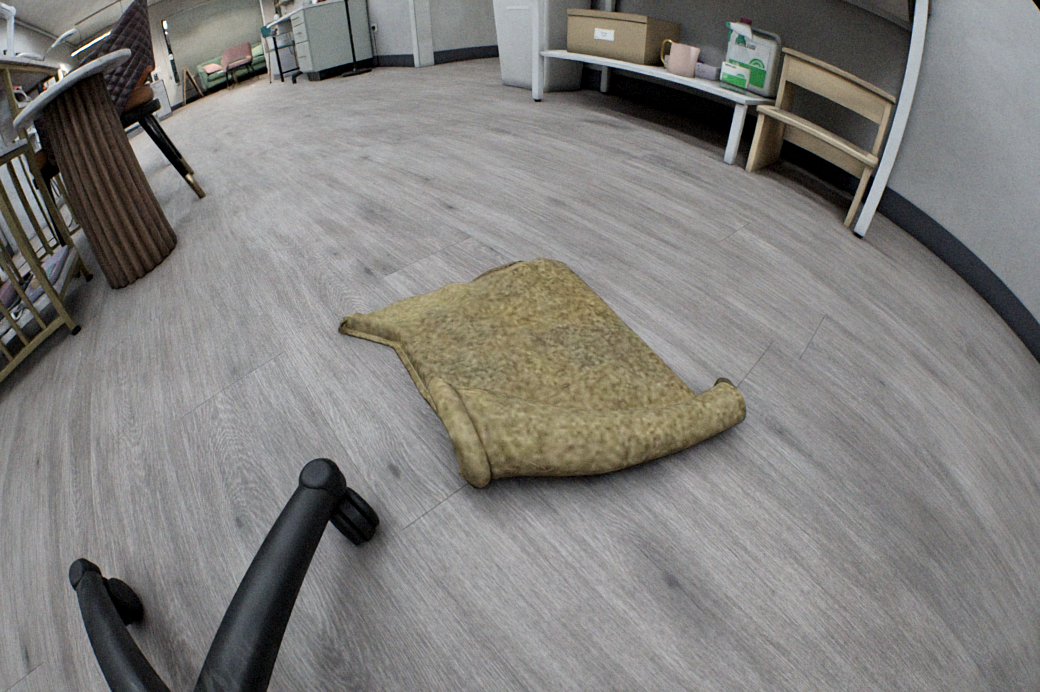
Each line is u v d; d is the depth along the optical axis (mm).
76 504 386
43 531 352
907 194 821
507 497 404
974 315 620
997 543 266
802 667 267
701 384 484
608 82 1560
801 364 501
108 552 350
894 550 317
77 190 517
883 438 413
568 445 374
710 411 405
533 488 409
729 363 505
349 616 332
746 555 348
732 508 381
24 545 331
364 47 2710
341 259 685
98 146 499
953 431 403
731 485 397
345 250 704
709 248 686
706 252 676
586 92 1626
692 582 338
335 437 454
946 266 785
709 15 999
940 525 318
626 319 560
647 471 414
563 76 1556
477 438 362
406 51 2497
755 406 459
